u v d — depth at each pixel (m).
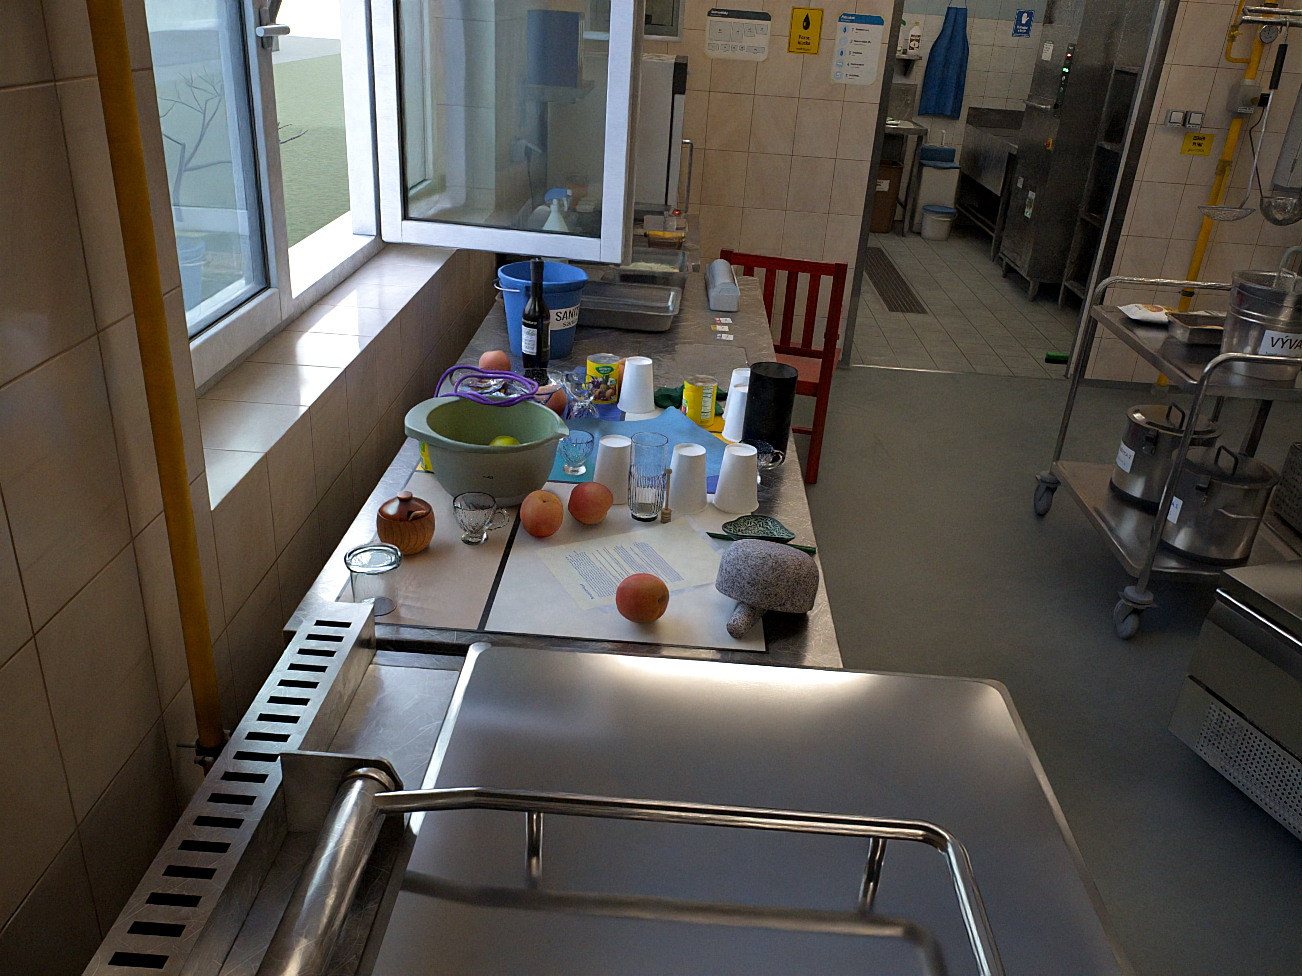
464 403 2.030
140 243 1.147
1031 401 5.294
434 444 1.855
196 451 1.455
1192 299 5.361
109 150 1.109
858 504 4.066
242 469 1.649
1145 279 3.663
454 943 1.004
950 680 1.453
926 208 8.794
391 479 2.042
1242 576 2.517
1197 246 5.164
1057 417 5.106
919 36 8.717
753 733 1.320
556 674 1.406
